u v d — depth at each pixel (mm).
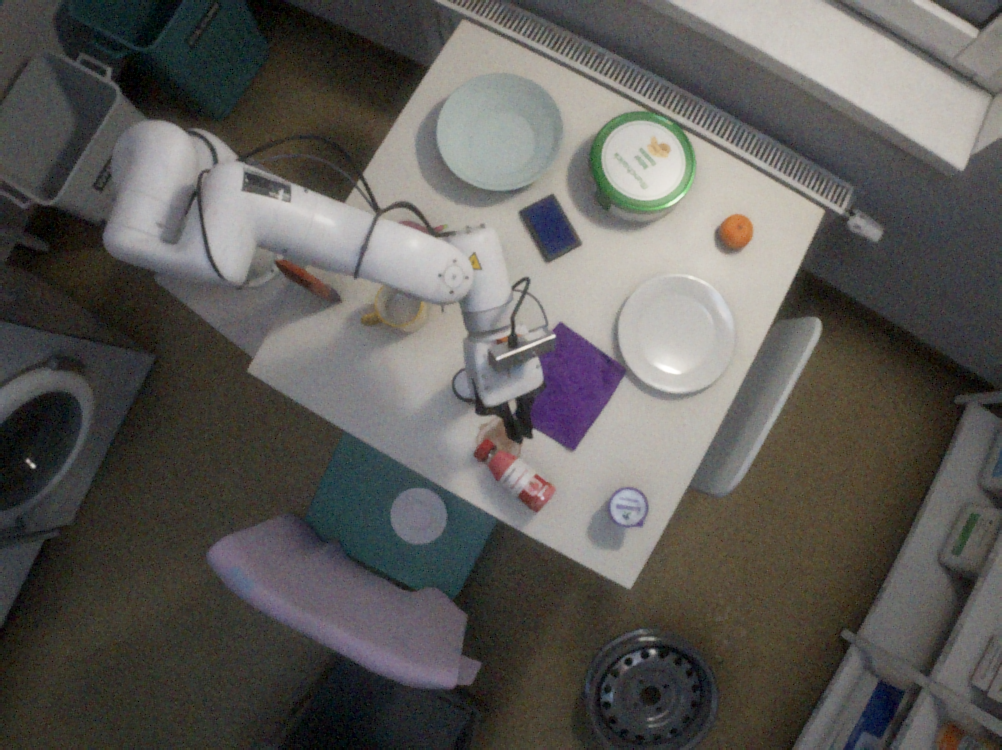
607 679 1827
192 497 1958
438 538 1501
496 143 1284
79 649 1911
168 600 1927
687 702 1809
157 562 1939
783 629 1909
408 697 1794
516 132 1286
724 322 1238
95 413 1797
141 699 1896
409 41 1874
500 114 1290
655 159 1205
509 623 1919
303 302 1262
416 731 1784
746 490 1951
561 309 1258
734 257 1265
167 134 761
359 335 1255
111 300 2019
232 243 742
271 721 1890
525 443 1234
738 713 1885
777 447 1963
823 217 1390
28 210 1925
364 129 2065
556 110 1235
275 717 1892
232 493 1959
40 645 1912
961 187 1178
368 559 1497
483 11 1445
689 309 1251
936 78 1092
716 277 1262
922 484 1947
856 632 1905
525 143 1284
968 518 1761
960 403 1936
